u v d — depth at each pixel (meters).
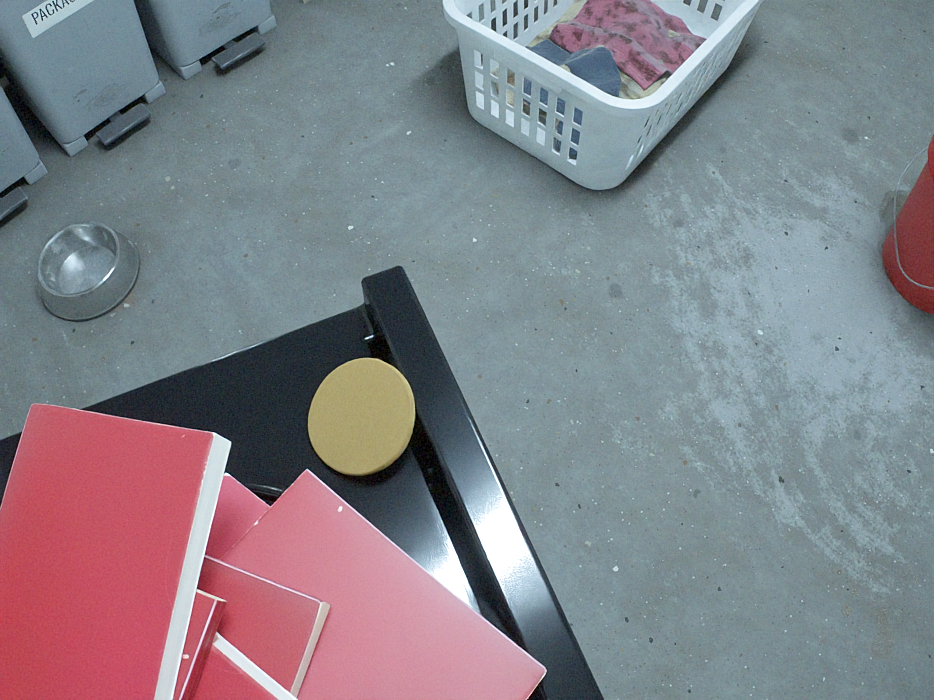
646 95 1.422
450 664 0.404
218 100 1.502
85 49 1.294
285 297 1.295
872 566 1.079
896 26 1.622
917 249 1.193
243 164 1.425
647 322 1.268
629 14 1.506
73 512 0.377
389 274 0.549
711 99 1.496
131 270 1.300
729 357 1.238
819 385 1.214
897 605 1.050
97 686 0.344
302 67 1.539
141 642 0.350
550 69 1.173
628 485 1.145
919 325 1.263
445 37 1.574
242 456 0.524
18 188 1.369
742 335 1.256
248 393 0.545
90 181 1.417
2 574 0.368
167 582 0.359
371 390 0.515
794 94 1.508
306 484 0.453
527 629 0.441
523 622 0.443
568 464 1.161
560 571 1.090
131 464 0.383
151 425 0.389
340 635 0.413
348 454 0.509
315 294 1.297
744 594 1.068
